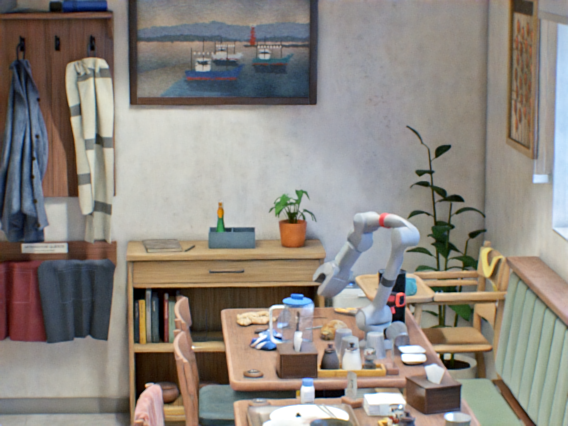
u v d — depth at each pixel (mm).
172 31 6985
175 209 7127
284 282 6912
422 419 4726
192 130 7073
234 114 7073
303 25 7017
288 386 5121
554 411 5256
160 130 7063
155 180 7099
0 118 6988
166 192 7112
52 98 6988
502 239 6823
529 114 6241
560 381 5238
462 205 7209
